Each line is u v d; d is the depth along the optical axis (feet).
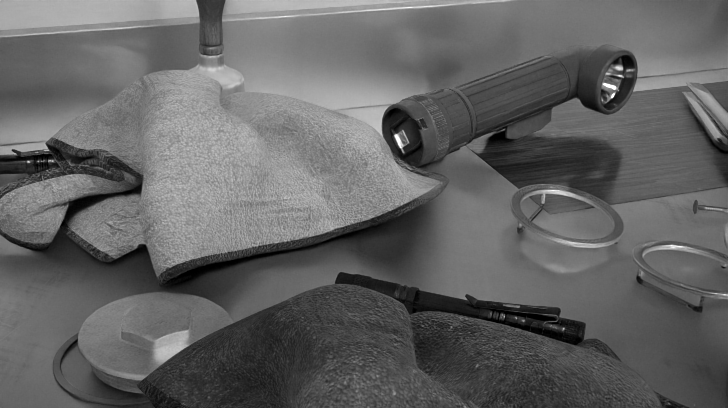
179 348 1.660
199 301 1.791
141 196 2.064
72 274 1.956
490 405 1.335
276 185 2.003
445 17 2.776
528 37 2.901
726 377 1.750
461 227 2.197
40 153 2.307
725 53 3.197
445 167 2.468
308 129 2.055
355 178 2.073
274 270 2.002
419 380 1.232
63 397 1.624
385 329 1.320
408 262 2.053
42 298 1.877
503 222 2.226
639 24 3.028
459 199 2.317
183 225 1.862
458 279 2.002
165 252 1.853
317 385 1.239
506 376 1.313
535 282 2.005
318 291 1.376
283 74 2.665
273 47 2.624
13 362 1.700
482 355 1.321
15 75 2.410
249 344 1.374
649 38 3.062
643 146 2.632
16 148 2.459
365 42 2.716
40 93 2.449
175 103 1.962
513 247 2.127
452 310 1.829
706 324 1.897
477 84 2.512
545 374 1.315
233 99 2.143
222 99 2.164
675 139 2.683
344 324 1.311
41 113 2.469
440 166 2.472
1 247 2.036
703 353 1.812
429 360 1.378
